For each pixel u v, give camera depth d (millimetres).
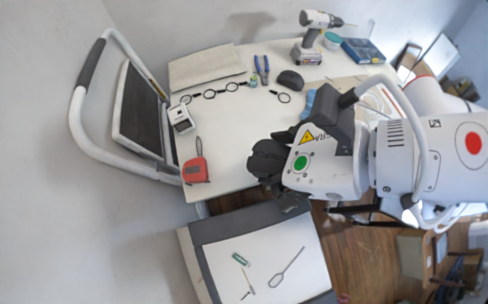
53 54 150
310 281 304
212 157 477
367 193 1086
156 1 386
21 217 72
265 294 300
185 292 409
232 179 452
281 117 514
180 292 383
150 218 424
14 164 79
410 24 566
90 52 254
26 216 81
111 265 207
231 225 349
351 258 916
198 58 606
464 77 618
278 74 582
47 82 147
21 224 68
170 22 488
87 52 261
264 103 535
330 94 111
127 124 369
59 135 179
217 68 583
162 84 771
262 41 665
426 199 76
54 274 85
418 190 71
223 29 593
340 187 139
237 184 447
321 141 180
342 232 1001
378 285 775
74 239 154
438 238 525
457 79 763
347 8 540
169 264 412
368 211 591
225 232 344
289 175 197
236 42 677
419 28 578
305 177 175
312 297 285
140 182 439
